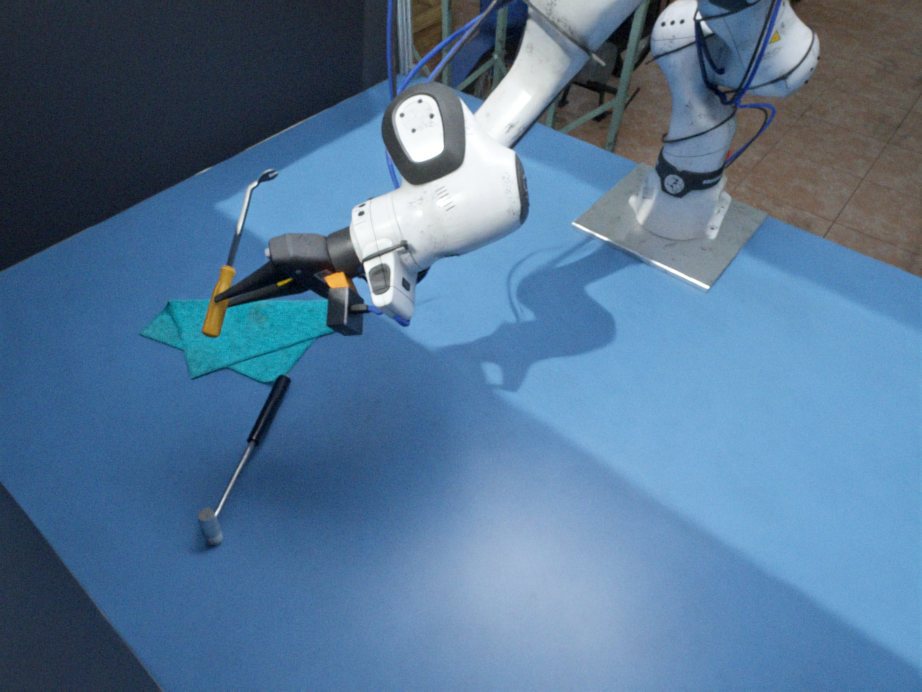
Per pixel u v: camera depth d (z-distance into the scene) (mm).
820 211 2463
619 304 1063
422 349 988
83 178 1134
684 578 745
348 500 810
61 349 980
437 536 778
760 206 2482
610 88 2623
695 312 1052
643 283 1099
